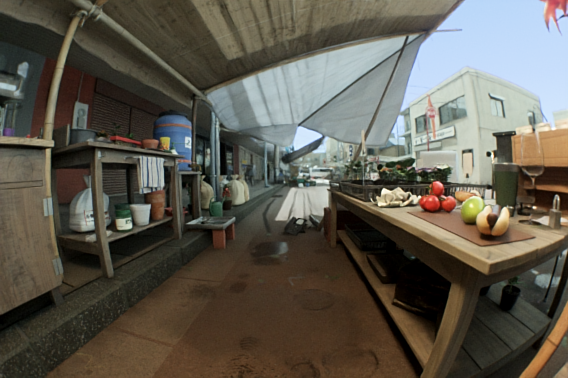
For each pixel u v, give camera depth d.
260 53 1.973
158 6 0.961
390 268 0.949
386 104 2.611
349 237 1.670
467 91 9.058
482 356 0.328
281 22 1.545
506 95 8.370
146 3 0.895
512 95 8.297
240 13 1.304
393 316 0.642
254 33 1.599
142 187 1.125
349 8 1.508
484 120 8.720
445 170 0.890
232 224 2.186
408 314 0.634
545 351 0.109
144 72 1.513
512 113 8.418
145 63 1.472
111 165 1.429
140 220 1.299
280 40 1.818
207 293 1.111
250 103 2.816
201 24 1.275
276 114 3.217
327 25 1.734
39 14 0.366
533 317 0.335
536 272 0.761
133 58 1.329
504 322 0.410
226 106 2.772
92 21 0.788
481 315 0.503
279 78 2.564
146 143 1.537
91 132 0.985
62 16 0.552
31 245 0.439
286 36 1.767
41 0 0.312
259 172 23.774
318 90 2.959
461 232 0.343
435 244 0.347
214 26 1.348
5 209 0.330
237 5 1.217
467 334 0.444
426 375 0.313
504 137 0.810
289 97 2.930
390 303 0.723
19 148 0.397
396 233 0.603
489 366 0.284
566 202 0.289
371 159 20.129
